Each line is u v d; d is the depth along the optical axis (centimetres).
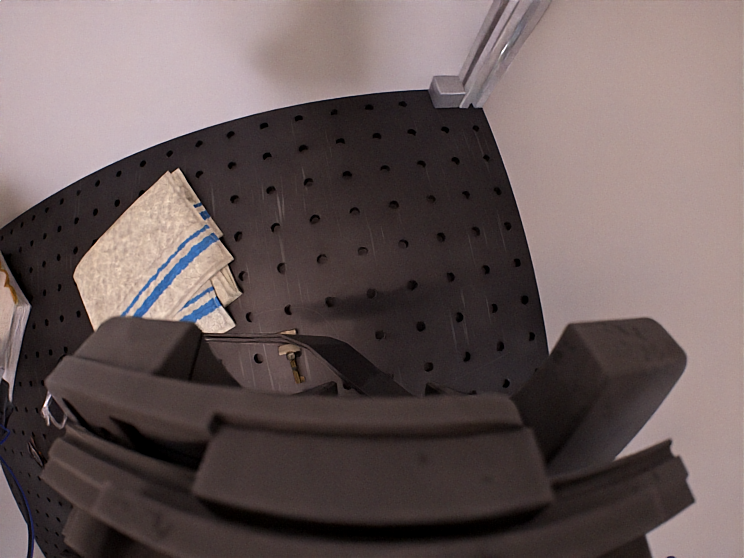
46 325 33.0
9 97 13.7
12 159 21.8
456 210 38.6
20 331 31.2
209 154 37.5
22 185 27.9
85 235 35.0
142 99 27.3
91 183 35.9
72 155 29.7
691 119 11.4
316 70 32.8
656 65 12.3
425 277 37.5
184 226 33.5
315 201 37.6
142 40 19.2
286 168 37.9
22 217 34.1
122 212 35.8
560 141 27.2
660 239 17.6
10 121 16.5
